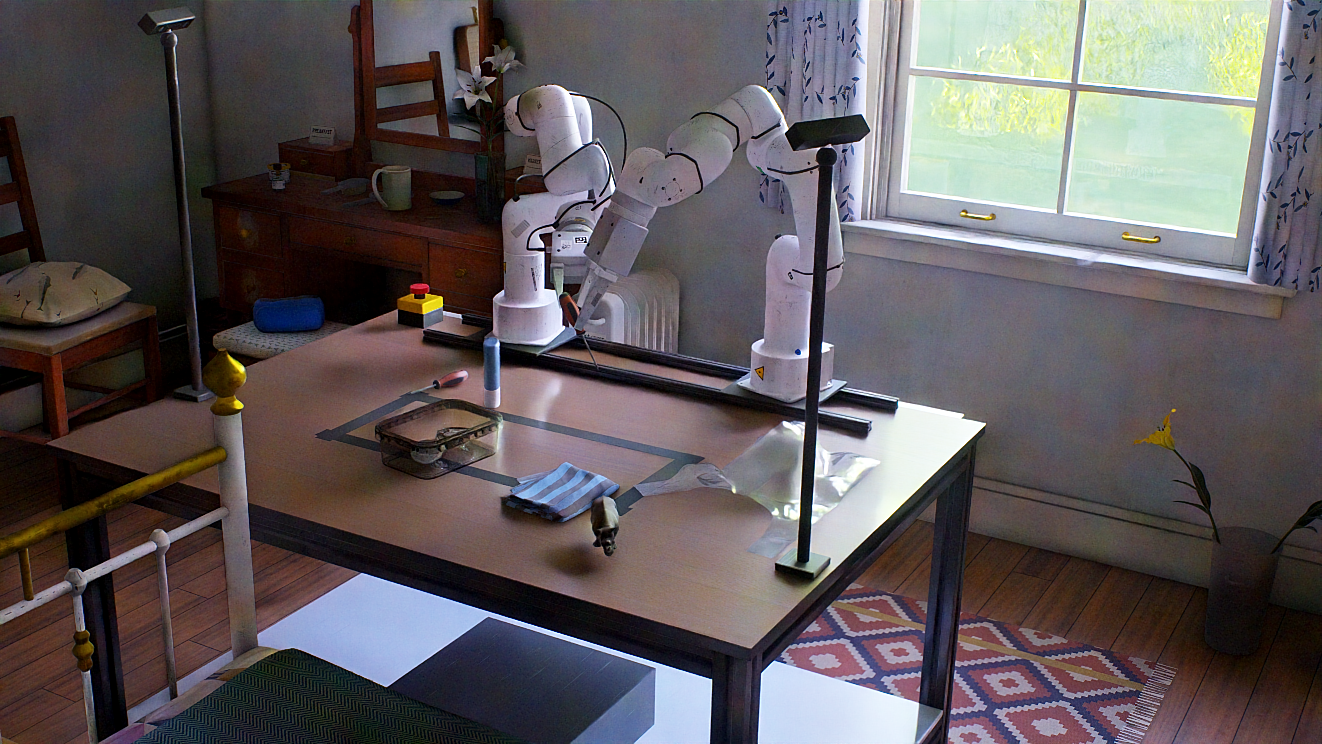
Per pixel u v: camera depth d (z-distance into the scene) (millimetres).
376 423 2668
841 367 4265
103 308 4302
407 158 4830
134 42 4865
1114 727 3262
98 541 2616
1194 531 3878
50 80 4617
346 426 2650
